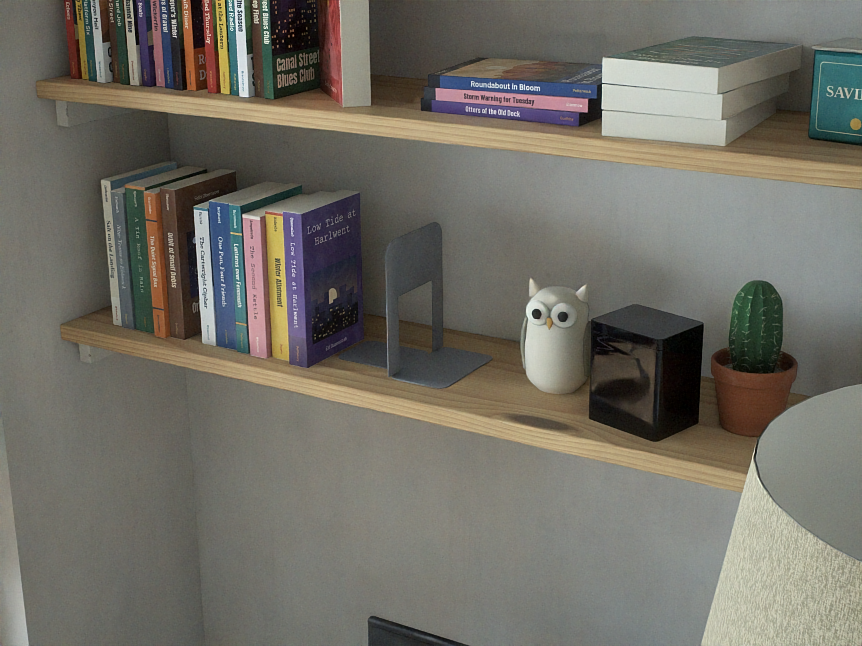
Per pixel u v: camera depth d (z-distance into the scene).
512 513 1.871
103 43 1.728
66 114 1.798
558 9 1.635
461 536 1.927
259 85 1.629
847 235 1.533
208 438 2.126
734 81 1.352
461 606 1.962
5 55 1.723
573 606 1.862
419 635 1.699
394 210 1.833
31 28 1.752
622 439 1.493
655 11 1.575
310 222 1.661
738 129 1.383
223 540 2.171
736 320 1.471
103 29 1.724
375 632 1.733
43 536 1.910
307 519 2.067
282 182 1.916
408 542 1.979
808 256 1.562
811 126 1.371
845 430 0.747
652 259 1.662
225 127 1.941
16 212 1.778
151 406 2.058
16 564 1.883
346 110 1.550
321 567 2.080
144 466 2.065
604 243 1.688
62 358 1.888
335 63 1.581
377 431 1.952
